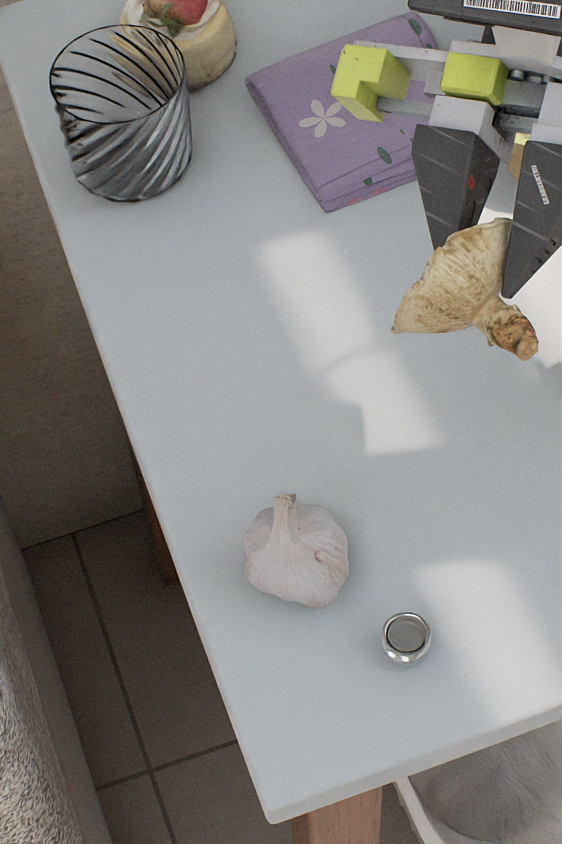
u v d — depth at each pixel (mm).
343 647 853
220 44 1057
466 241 619
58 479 1709
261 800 819
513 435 919
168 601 1756
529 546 880
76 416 1625
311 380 945
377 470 910
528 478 903
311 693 840
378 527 891
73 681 1709
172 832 1615
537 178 615
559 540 882
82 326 1509
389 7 1109
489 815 1388
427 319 627
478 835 1380
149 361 957
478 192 642
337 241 999
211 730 1673
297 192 1022
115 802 1634
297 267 990
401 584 872
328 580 838
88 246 1006
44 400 1584
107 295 984
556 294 971
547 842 1295
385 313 968
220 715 1682
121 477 1749
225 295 981
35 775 934
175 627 1739
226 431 928
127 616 1748
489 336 631
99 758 1661
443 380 941
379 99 673
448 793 1443
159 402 941
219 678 848
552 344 951
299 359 953
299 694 840
